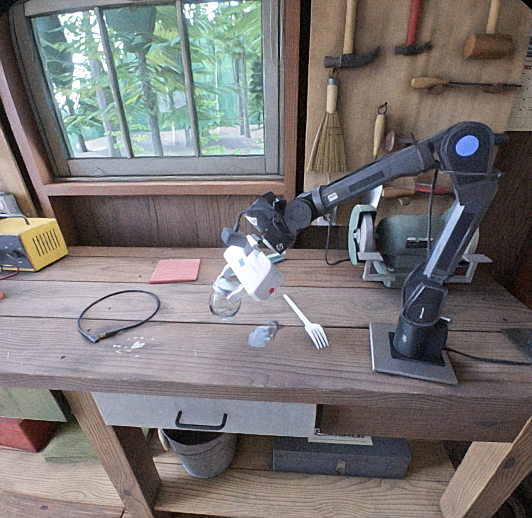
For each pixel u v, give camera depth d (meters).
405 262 0.834
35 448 1.073
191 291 0.839
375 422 0.620
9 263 0.944
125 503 0.893
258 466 1.031
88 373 0.569
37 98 0.976
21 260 0.930
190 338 0.658
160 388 0.559
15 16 0.859
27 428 1.035
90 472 1.018
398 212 0.997
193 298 0.805
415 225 0.785
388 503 0.923
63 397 0.670
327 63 0.786
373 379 0.546
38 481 0.990
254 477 0.999
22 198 1.070
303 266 0.968
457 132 0.383
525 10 0.711
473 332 0.659
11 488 0.964
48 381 0.574
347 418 0.620
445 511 0.877
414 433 0.629
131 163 1.060
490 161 0.383
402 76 0.811
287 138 0.922
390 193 0.894
